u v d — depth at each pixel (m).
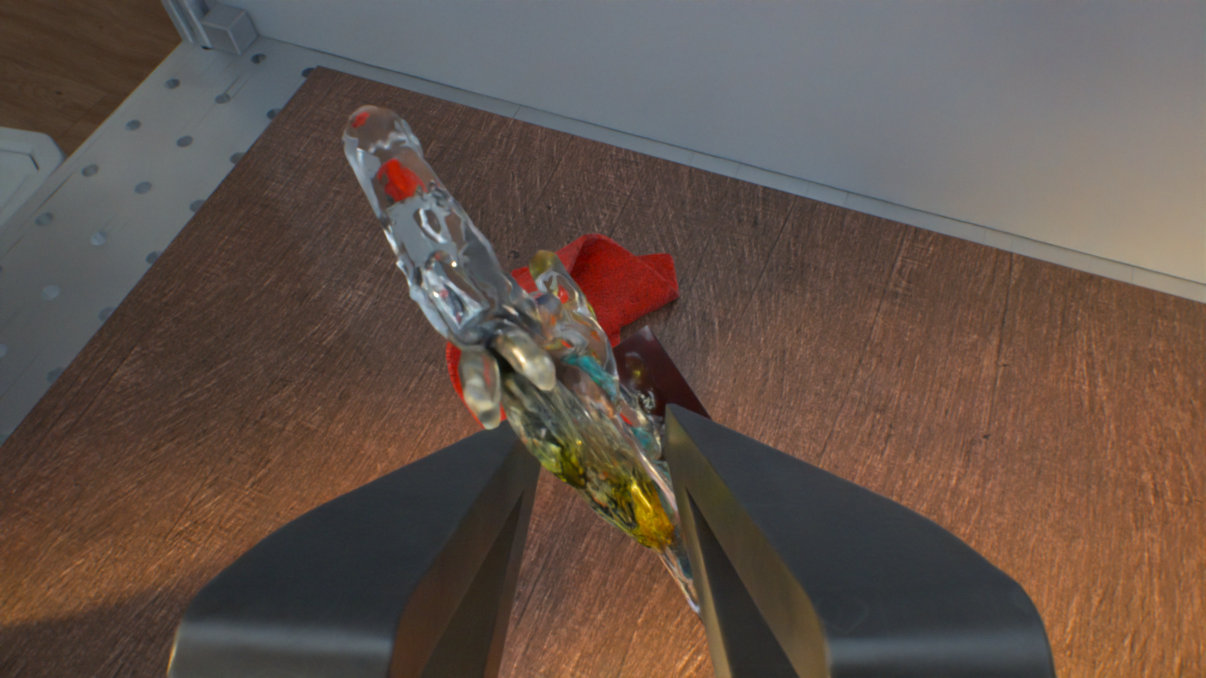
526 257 0.567
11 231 0.595
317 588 0.074
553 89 0.619
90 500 0.484
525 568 0.455
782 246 0.566
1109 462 0.477
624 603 0.443
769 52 0.518
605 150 0.618
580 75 0.596
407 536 0.086
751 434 0.493
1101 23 0.427
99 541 0.471
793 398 0.505
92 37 1.898
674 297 0.535
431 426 0.502
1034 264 0.551
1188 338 0.518
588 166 0.610
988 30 0.453
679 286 0.551
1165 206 0.502
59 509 0.482
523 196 0.596
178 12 0.672
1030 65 0.460
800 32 0.498
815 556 0.080
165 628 0.444
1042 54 0.452
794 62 0.517
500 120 0.638
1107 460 0.478
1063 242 0.554
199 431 0.505
